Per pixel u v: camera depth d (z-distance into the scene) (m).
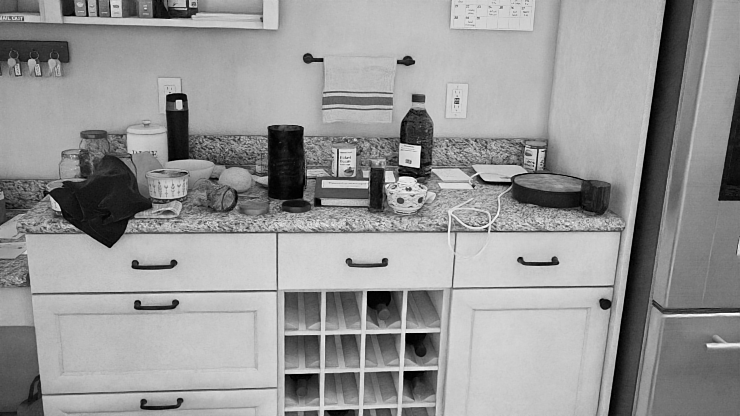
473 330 2.002
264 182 2.170
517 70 2.449
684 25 1.731
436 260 1.925
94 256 1.819
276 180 1.985
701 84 1.672
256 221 1.832
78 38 2.266
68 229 1.778
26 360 2.543
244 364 1.954
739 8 1.631
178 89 2.339
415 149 2.283
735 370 1.901
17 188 2.352
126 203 1.773
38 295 1.832
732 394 1.921
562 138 2.382
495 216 1.909
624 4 1.947
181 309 1.883
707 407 1.924
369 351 2.090
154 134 2.170
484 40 2.408
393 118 2.448
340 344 2.154
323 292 1.941
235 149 2.396
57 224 1.773
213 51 2.322
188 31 2.297
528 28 2.401
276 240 1.882
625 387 2.032
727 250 1.799
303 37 2.341
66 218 1.785
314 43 2.350
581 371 2.074
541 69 2.457
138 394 1.937
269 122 2.405
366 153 2.449
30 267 1.808
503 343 2.024
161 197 1.937
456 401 2.052
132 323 1.886
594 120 2.136
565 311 2.018
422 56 2.400
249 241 1.853
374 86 2.334
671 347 1.860
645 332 1.933
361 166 2.457
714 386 1.908
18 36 2.245
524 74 2.455
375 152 2.451
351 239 1.882
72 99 2.315
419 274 1.930
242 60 2.340
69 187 1.780
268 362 1.953
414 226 1.875
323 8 2.323
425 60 2.405
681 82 1.750
